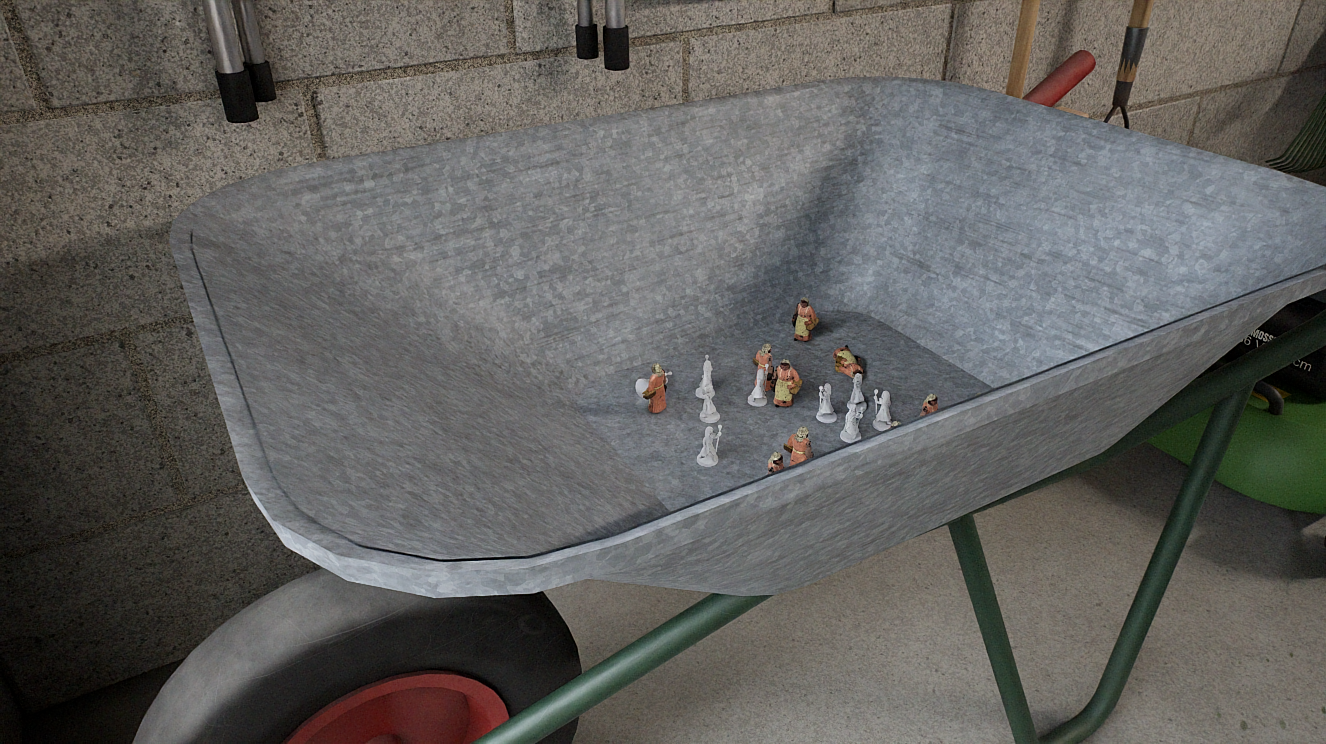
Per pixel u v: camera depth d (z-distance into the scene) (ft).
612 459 2.816
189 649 3.818
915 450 1.664
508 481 2.178
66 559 3.394
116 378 3.197
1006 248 3.355
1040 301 3.211
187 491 3.516
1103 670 3.751
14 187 2.806
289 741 2.392
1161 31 5.213
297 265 2.680
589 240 3.289
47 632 3.482
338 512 1.545
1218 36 5.493
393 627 2.380
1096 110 5.231
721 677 3.727
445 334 2.948
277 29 2.967
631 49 3.617
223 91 2.811
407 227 2.998
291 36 2.996
